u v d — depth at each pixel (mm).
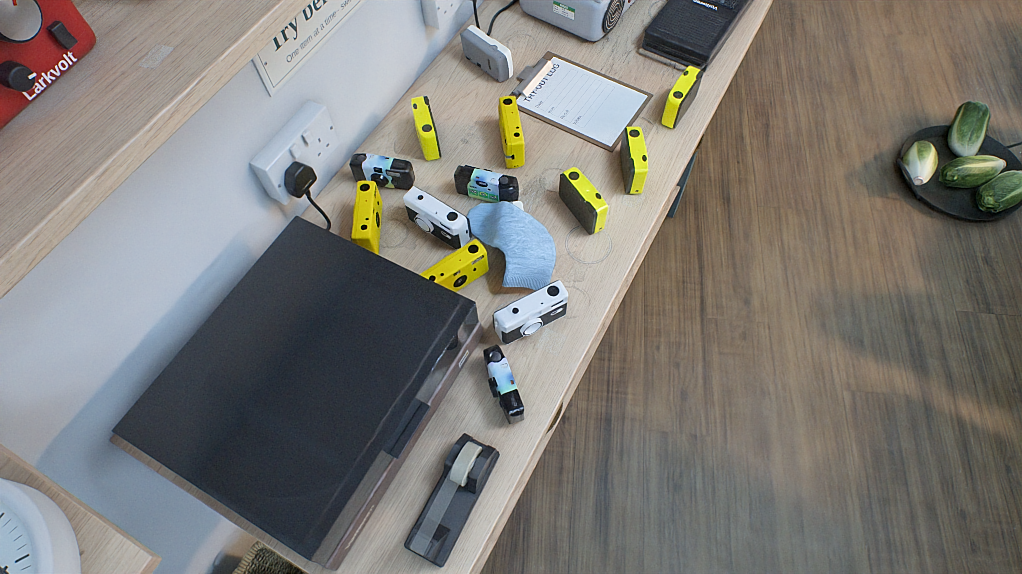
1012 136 2136
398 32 1100
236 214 927
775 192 2048
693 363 1768
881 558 1513
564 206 1062
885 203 2016
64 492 642
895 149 2122
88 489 893
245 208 939
